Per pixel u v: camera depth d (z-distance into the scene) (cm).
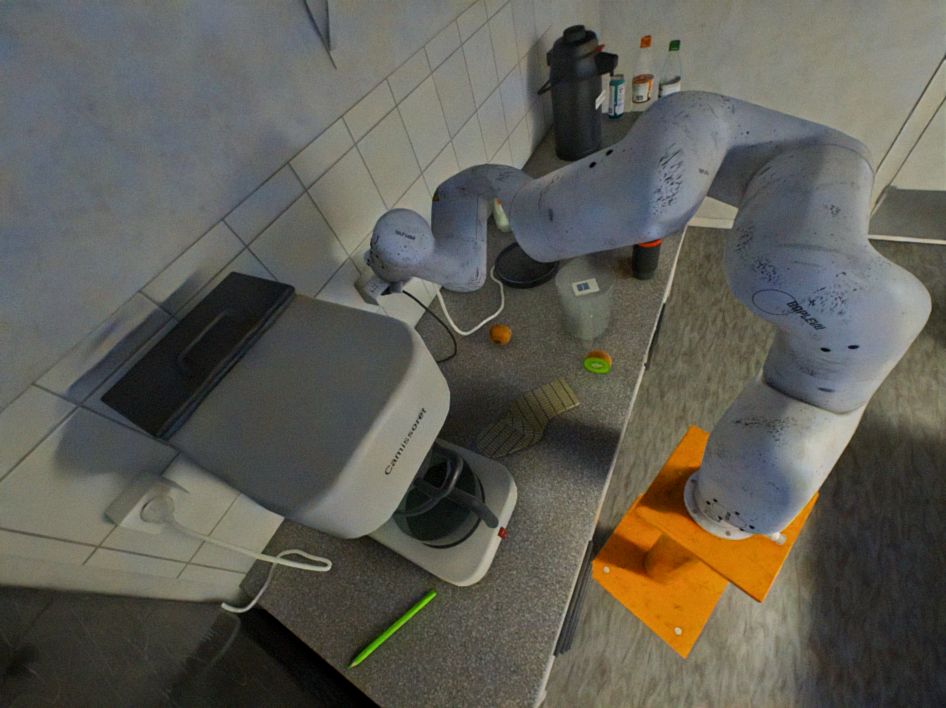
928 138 152.4
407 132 84.5
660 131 28.8
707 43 160.4
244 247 60.2
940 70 137.1
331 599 68.8
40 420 44.7
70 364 45.8
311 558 73.5
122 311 48.9
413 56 80.7
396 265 46.6
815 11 140.2
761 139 31.5
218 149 54.4
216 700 44.2
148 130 47.3
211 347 42.5
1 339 41.0
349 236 77.5
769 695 110.4
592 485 69.1
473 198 48.2
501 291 102.2
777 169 29.9
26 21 37.4
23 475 44.5
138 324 50.7
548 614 59.7
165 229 51.3
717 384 167.2
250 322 43.4
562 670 125.0
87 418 48.4
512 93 118.8
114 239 47.0
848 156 28.2
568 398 79.7
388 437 34.0
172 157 50.1
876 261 23.4
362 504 33.4
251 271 62.1
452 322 92.4
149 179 48.6
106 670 39.6
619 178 29.4
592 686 121.0
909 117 150.3
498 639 59.4
